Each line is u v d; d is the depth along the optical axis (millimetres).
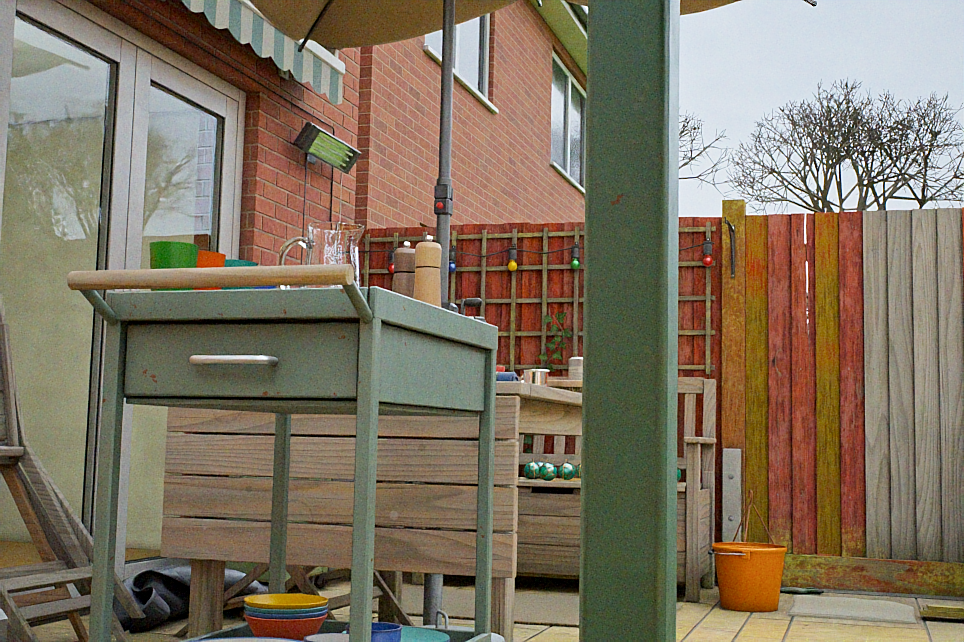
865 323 5086
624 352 338
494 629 2526
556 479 5129
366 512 1622
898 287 5066
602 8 351
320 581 4748
